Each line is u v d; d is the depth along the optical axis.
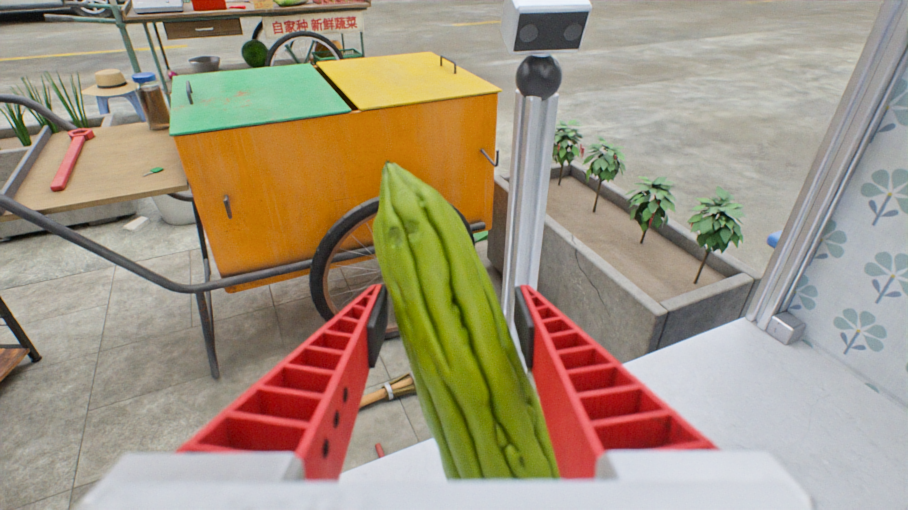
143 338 1.748
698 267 1.490
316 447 0.087
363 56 3.838
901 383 0.532
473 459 0.143
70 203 1.179
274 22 3.449
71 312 1.863
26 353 1.609
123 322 1.817
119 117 3.702
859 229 0.535
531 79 0.280
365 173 1.467
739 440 0.505
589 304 1.494
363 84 1.554
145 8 3.096
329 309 1.554
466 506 0.053
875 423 0.523
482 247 2.247
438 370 0.143
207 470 0.071
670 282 1.427
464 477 0.144
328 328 0.131
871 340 0.550
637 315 1.303
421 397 0.150
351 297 1.944
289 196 1.402
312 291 1.497
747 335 0.633
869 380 0.562
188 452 0.081
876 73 0.464
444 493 0.054
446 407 0.143
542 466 0.144
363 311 0.145
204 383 1.580
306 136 1.335
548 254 1.644
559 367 0.110
